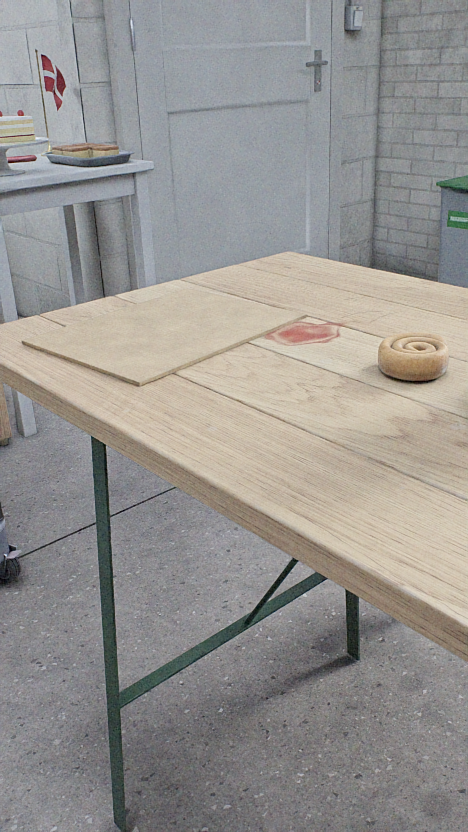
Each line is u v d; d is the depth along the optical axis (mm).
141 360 846
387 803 1191
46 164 2449
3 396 2302
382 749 1284
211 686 1429
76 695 1423
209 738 1320
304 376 797
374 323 943
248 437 675
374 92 3573
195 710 1378
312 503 571
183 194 2995
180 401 752
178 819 1181
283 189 3333
